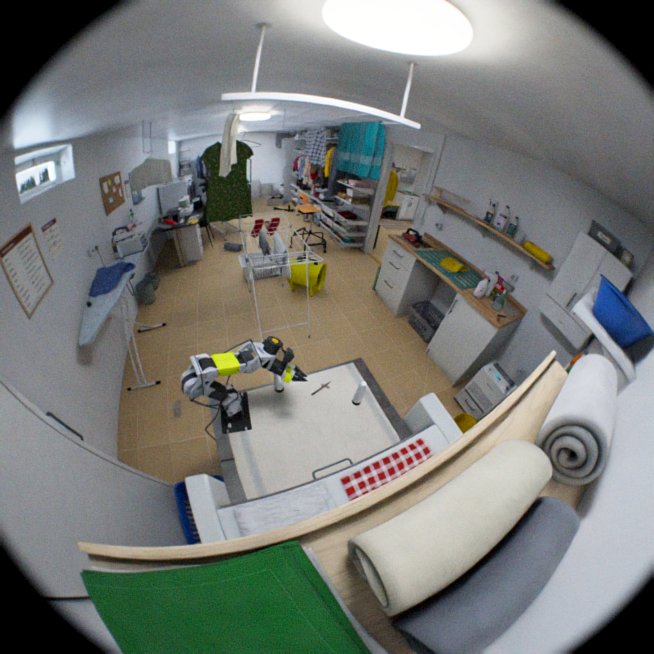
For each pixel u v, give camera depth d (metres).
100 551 0.059
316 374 1.086
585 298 0.453
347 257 3.792
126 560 0.072
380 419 0.954
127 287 2.009
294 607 0.082
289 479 0.724
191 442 1.415
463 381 2.207
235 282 2.907
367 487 0.576
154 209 2.954
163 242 3.337
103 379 1.272
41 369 0.550
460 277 1.946
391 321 2.738
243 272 3.060
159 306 2.389
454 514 0.118
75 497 0.261
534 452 0.148
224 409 0.760
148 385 1.632
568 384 0.234
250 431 0.835
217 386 0.707
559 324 1.231
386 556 0.097
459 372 1.988
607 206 0.701
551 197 1.138
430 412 0.792
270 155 5.661
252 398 0.943
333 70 0.656
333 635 0.062
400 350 2.416
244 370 0.718
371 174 1.061
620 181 0.351
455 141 1.733
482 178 1.676
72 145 0.494
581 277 0.987
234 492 0.648
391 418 0.965
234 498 0.632
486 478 0.140
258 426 0.857
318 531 0.153
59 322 0.787
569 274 1.075
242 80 0.731
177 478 1.185
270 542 0.131
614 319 0.293
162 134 2.151
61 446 0.311
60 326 0.797
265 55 0.448
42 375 0.550
